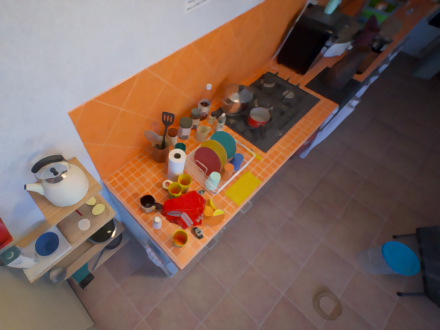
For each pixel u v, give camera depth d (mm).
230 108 1494
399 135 2702
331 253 2024
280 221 2175
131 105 1054
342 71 1617
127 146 1277
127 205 1271
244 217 2197
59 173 826
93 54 749
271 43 1729
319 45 1594
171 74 1108
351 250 2036
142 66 945
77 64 733
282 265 1975
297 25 1614
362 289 1877
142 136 1318
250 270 1956
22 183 918
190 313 1798
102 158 1183
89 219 1212
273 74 1818
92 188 947
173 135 1371
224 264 1982
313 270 1953
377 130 2743
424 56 3416
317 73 1848
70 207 904
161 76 1064
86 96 846
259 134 1515
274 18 1477
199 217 1193
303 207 2246
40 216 1162
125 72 901
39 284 1338
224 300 1843
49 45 634
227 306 1821
